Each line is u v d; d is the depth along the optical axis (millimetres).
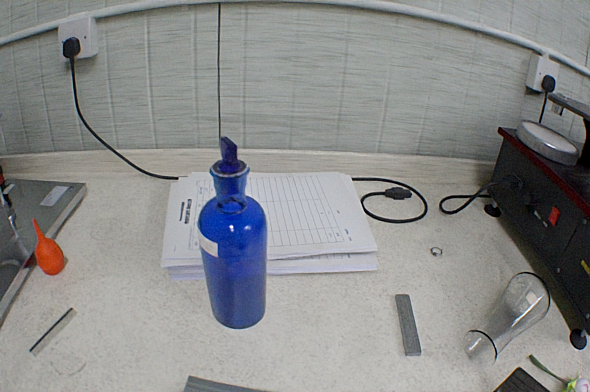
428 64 624
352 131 700
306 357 370
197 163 698
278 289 460
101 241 505
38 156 650
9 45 504
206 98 642
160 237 530
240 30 575
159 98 633
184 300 428
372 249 471
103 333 360
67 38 504
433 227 595
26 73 552
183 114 656
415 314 427
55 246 418
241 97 648
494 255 531
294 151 704
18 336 314
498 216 632
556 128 709
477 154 744
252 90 641
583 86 637
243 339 386
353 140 711
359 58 617
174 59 593
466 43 597
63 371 296
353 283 476
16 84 561
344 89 650
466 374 338
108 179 668
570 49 582
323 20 574
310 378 345
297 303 441
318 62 618
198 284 455
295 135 698
